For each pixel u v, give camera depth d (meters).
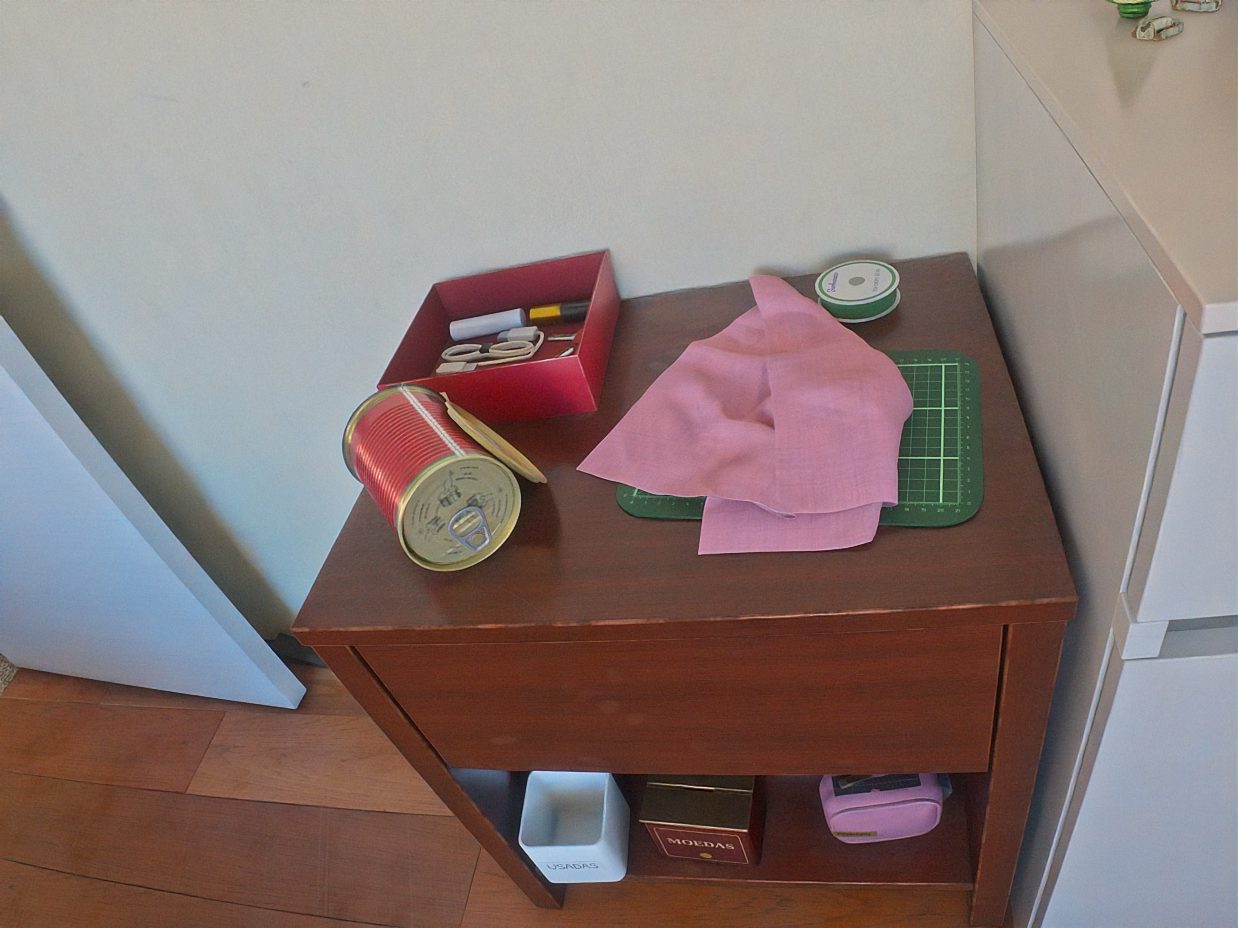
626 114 0.671
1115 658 0.394
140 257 0.843
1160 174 0.319
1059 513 0.488
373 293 0.831
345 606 0.565
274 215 0.785
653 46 0.630
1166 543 0.323
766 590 0.483
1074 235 0.395
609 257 0.764
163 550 0.983
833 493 0.509
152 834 1.088
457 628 0.525
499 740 0.633
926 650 0.478
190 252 0.829
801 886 0.755
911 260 0.708
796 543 0.501
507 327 0.778
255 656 1.120
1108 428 0.374
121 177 0.779
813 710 0.538
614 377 0.689
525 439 0.656
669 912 0.852
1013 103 0.488
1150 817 0.477
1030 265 0.501
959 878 0.711
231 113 0.718
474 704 0.600
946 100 0.621
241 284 0.848
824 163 0.672
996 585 0.442
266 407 0.965
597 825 0.842
